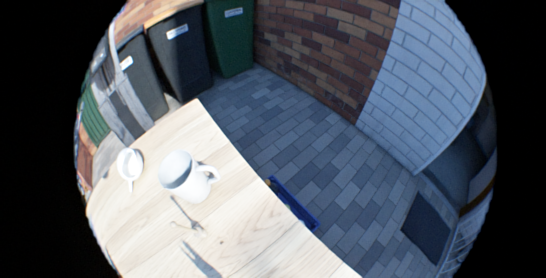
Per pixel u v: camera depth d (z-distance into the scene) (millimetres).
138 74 928
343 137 1331
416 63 680
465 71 380
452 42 361
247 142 1273
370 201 1008
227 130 1339
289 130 1356
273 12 1268
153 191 300
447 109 636
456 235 680
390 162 1195
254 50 1902
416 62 676
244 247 257
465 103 484
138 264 175
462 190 961
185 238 251
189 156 280
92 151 999
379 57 868
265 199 315
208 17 1108
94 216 171
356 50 970
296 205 906
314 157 1211
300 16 1107
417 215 906
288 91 1669
